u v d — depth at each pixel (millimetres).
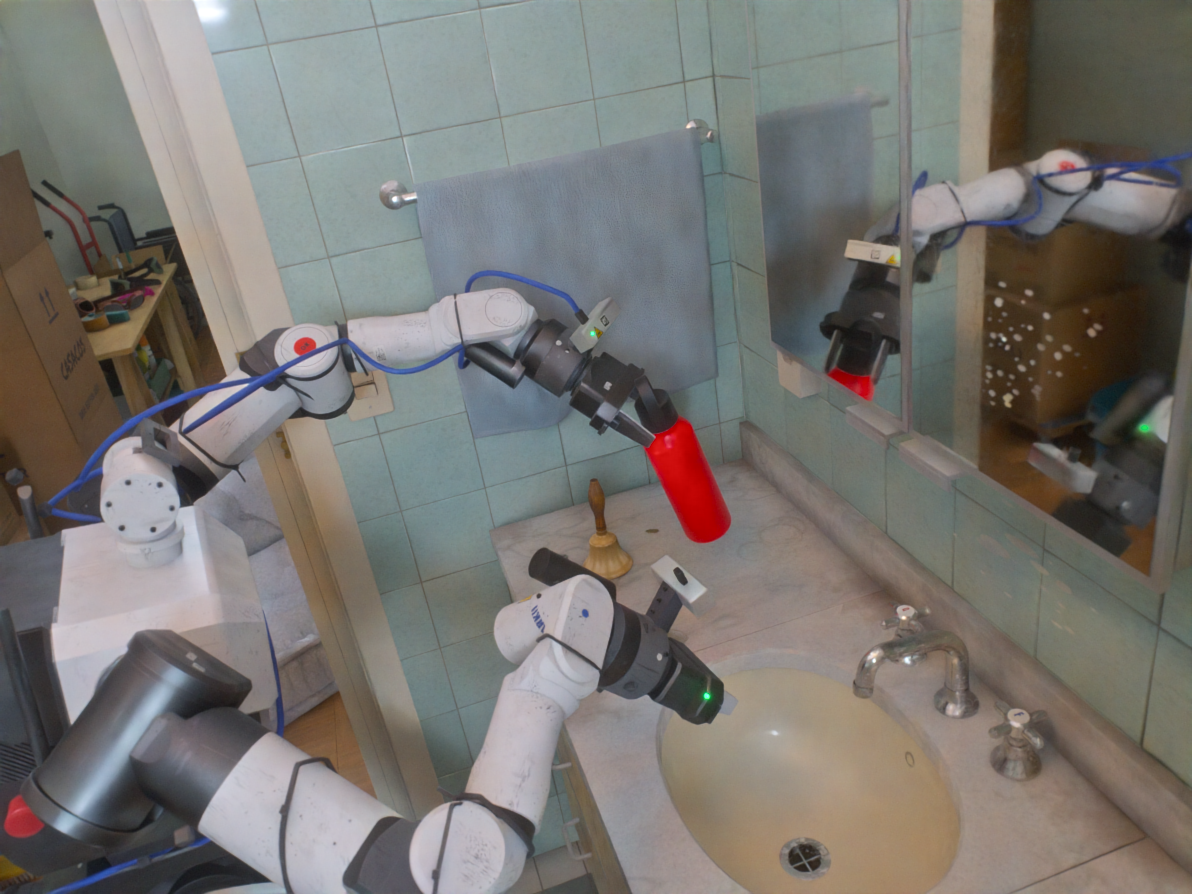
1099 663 957
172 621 846
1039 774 1007
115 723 717
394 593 1676
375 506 1600
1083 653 977
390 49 1331
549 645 851
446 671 1777
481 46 1365
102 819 709
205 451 1126
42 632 819
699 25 1445
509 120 1417
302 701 2557
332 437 1529
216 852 1012
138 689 724
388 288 1462
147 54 1368
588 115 1449
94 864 974
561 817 2010
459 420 1584
